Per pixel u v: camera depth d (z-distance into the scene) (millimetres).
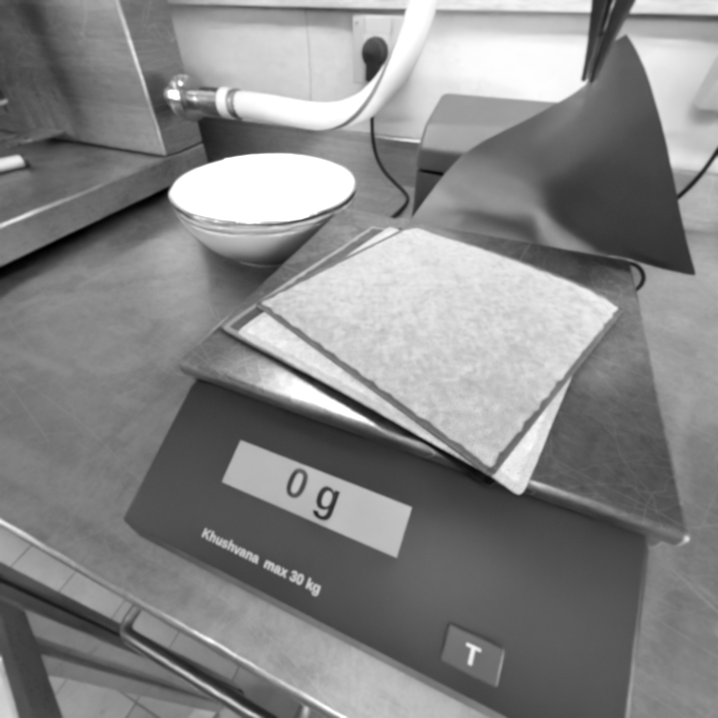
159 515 225
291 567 203
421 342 256
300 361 244
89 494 275
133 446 304
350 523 205
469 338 259
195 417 244
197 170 529
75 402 336
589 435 213
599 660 169
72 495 274
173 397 341
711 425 324
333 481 215
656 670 206
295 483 218
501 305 287
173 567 241
